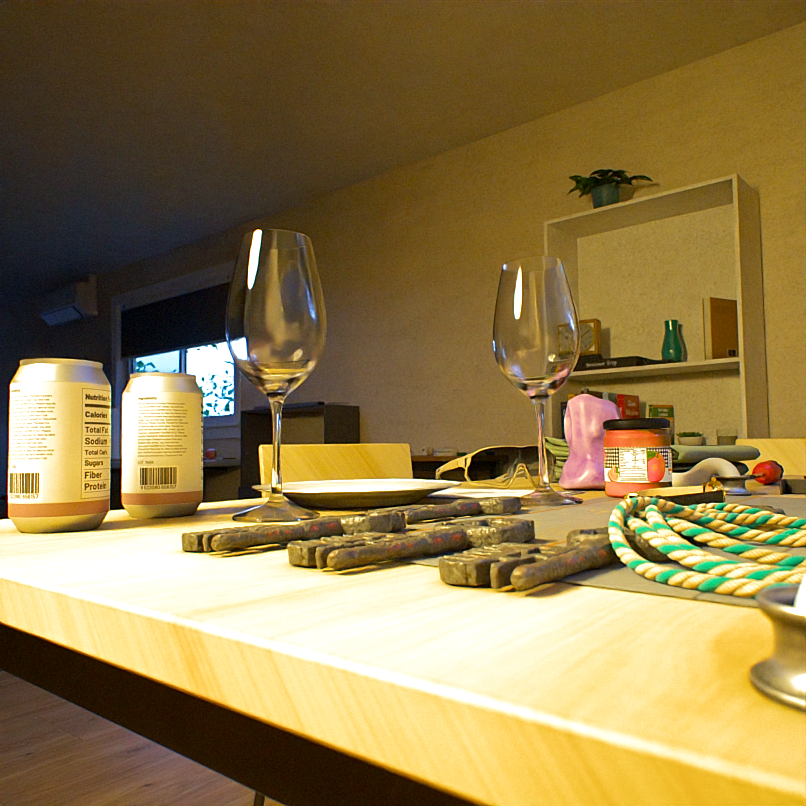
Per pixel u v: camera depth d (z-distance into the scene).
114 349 6.257
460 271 3.822
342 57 2.963
